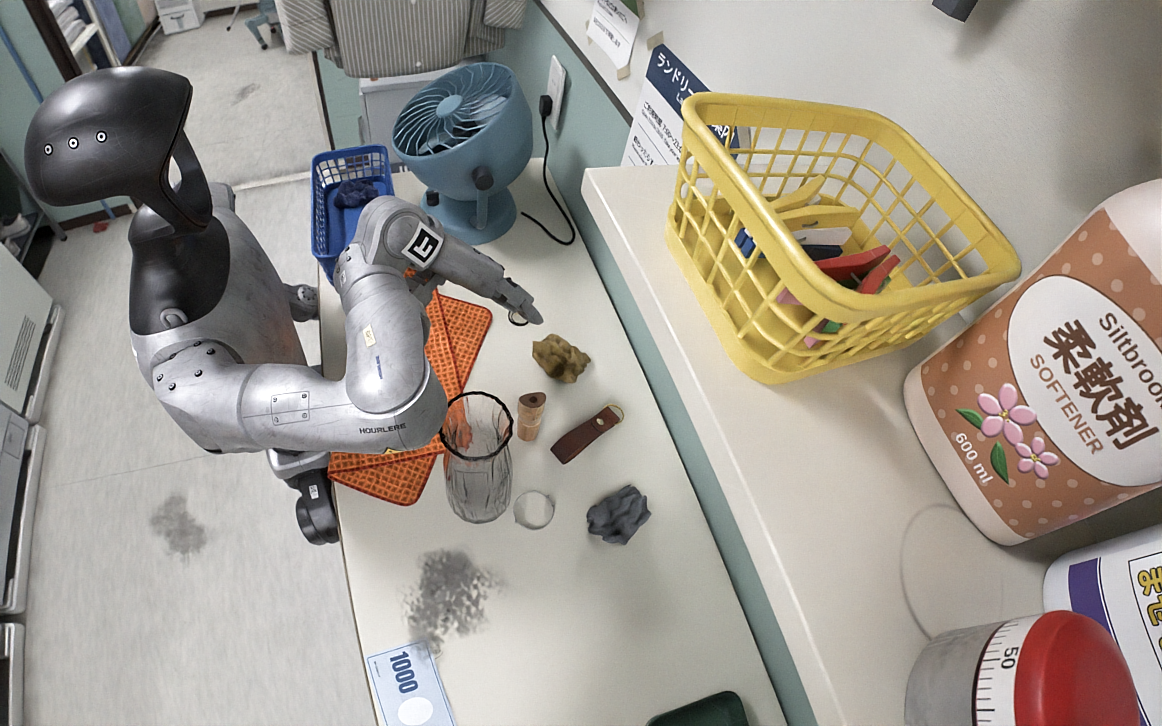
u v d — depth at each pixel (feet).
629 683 1.660
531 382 2.280
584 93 2.456
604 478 2.088
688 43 1.540
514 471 2.045
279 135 7.310
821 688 0.476
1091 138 0.547
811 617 0.504
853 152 1.051
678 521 2.031
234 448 1.168
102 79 0.769
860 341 0.614
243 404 1.054
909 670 0.477
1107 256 0.361
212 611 3.718
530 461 2.079
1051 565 0.555
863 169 1.037
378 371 1.061
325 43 2.426
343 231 2.590
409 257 1.382
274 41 9.214
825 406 0.665
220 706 3.310
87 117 0.744
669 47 1.650
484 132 2.023
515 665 1.643
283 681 3.553
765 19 1.181
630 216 0.808
